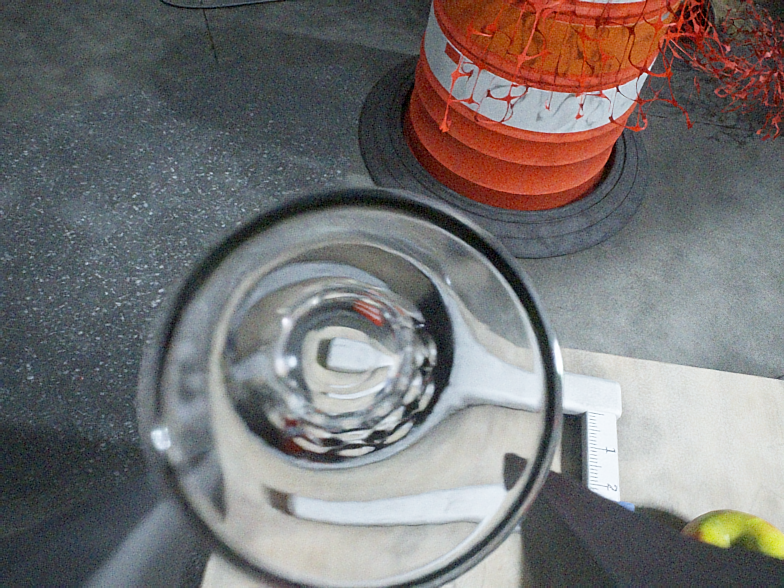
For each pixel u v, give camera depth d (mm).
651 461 438
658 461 439
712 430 455
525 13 1218
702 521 376
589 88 1333
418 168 1658
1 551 82
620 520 96
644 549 86
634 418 455
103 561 79
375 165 1698
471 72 1218
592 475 412
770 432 458
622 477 430
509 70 1319
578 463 433
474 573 390
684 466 438
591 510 100
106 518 93
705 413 461
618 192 1692
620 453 439
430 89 1532
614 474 414
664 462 439
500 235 1589
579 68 1289
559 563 97
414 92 1675
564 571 95
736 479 437
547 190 1594
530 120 1400
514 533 405
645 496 425
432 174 1689
